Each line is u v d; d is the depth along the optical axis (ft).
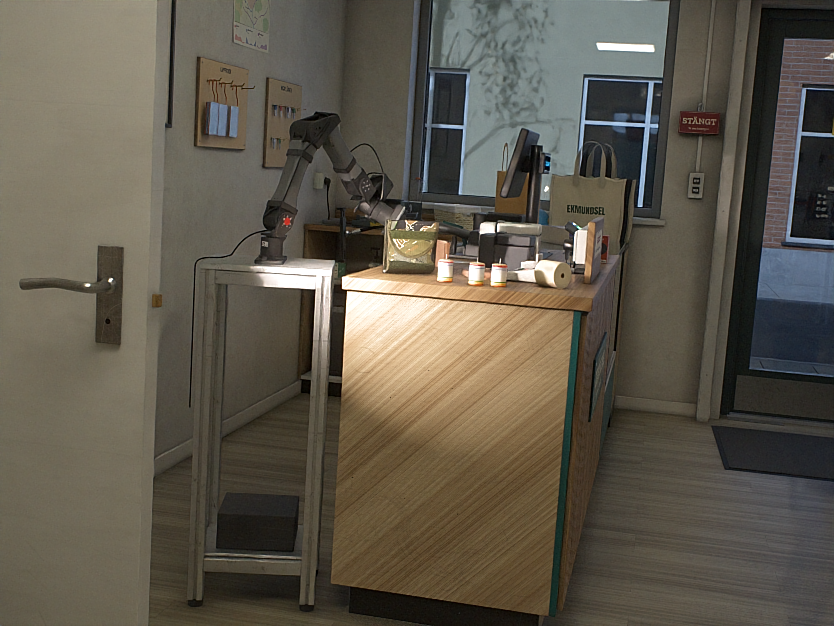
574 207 17.575
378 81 19.654
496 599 9.446
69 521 5.635
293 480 13.777
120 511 5.562
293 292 18.197
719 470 15.589
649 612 10.297
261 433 16.008
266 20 15.885
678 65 18.472
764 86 18.714
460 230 12.080
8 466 5.678
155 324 5.502
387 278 9.437
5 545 5.737
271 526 9.857
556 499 9.227
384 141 19.755
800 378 19.130
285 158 17.070
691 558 11.855
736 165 18.447
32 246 5.502
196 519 9.663
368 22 19.572
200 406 9.510
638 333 19.132
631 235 18.967
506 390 9.216
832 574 11.644
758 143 18.841
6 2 5.381
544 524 9.275
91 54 5.312
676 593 10.817
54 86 5.375
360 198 10.570
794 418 19.230
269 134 16.293
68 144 5.393
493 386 9.237
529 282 9.881
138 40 5.249
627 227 18.349
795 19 18.509
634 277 19.037
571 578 11.037
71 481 5.606
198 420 9.522
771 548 12.356
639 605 10.451
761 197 18.931
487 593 9.458
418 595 9.603
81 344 5.503
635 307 19.092
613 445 16.649
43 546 5.686
